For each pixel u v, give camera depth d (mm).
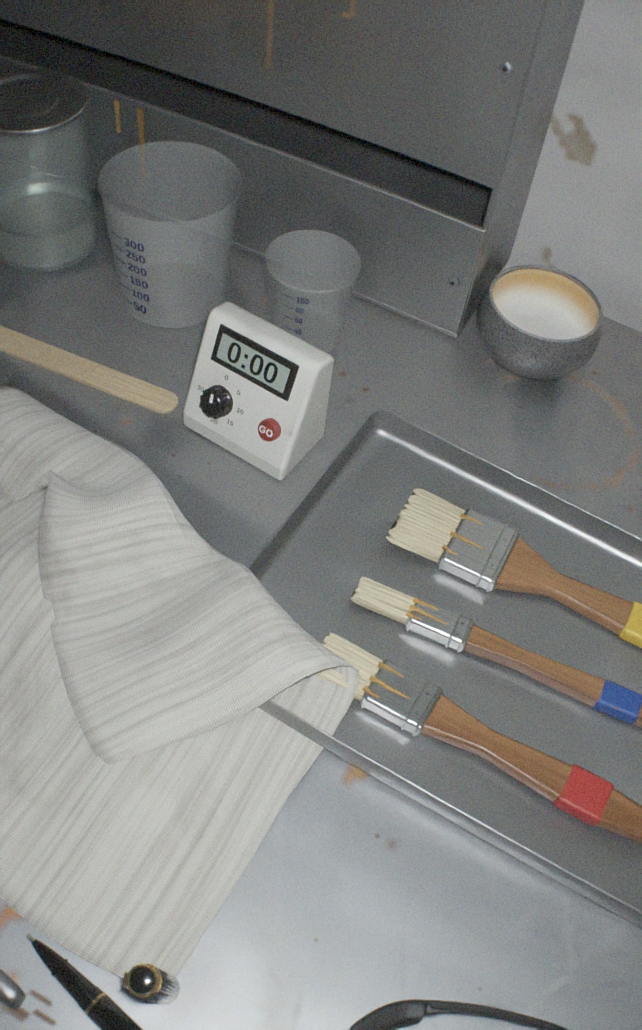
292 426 535
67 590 489
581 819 449
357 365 623
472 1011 367
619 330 674
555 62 541
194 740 455
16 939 397
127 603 493
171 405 583
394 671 478
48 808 430
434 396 614
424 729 464
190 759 450
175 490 548
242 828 436
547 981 410
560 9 491
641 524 570
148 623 483
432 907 425
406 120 542
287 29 533
